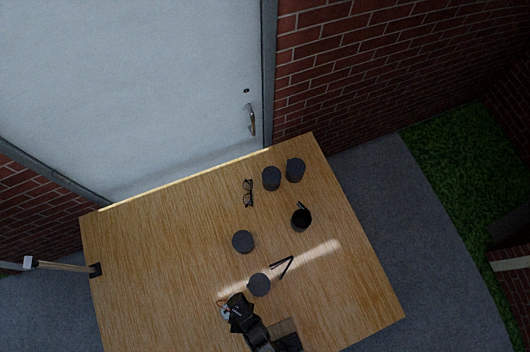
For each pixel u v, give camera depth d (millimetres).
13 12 506
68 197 1268
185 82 936
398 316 1109
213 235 1246
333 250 1218
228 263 1200
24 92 698
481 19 1253
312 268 1190
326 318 1113
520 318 1696
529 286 1579
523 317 1663
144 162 1277
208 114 1145
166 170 1425
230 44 866
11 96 687
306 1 821
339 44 1062
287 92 1221
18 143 845
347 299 1140
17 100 708
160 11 676
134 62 782
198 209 1292
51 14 559
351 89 1416
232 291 1156
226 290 1158
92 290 1151
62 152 983
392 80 1498
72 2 560
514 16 1328
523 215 2051
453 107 2411
